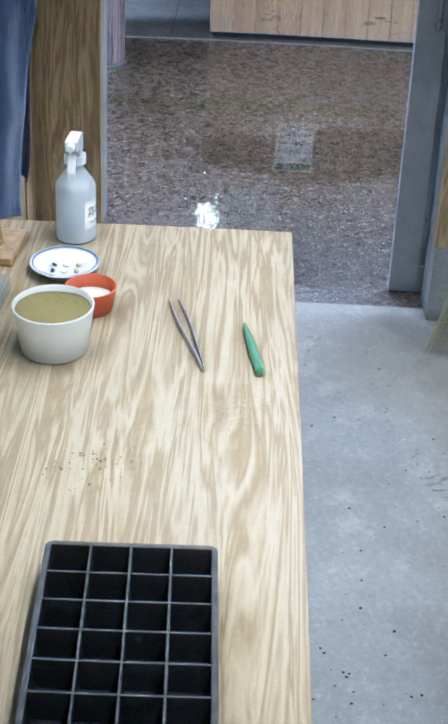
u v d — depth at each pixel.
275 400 1.714
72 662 1.199
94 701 1.164
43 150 3.464
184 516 1.480
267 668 1.262
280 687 1.239
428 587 2.653
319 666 2.432
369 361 3.486
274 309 1.945
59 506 1.486
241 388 1.737
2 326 1.863
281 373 1.777
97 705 1.167
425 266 3.760
